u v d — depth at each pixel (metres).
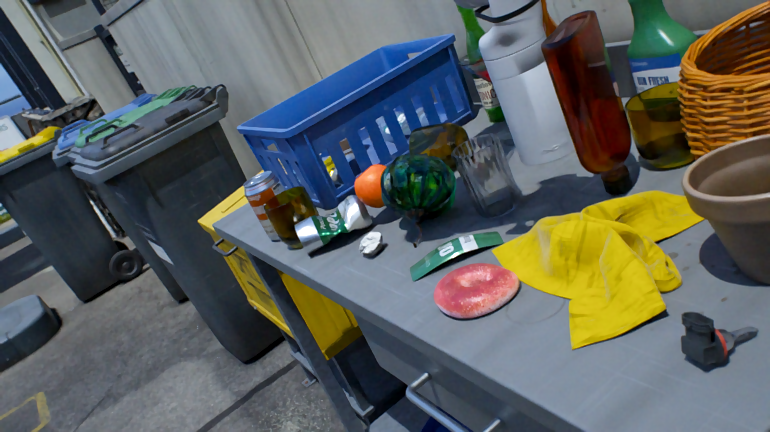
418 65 1.270
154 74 4.074
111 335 3.710
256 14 2.264
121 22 4.007
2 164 4.004
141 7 3.444
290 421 2.288
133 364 3.249
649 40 0.911
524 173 1.008
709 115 0.669
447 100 1.315
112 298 4.272
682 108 0.736
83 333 3.926
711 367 0.535
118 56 5.262
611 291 0.636
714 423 0.490
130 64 4.496
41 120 5.178
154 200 2.427
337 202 1.224
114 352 3.480
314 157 1.188
